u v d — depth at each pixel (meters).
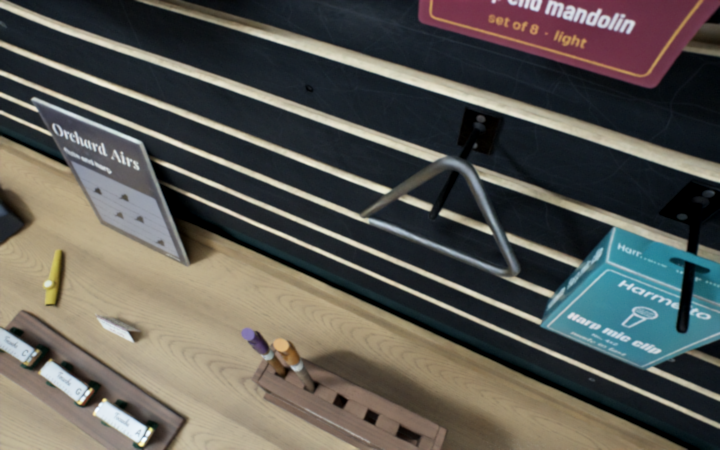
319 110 0.404
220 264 0.887
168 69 0.464
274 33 0.372
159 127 0.589
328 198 0.534
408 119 0.361
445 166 0.301
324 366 0.783
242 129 0.495
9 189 1.000
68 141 0.751
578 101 0.278
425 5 0.216
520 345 0.629
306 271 0.863
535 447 0.709
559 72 0.268
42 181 1.007
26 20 0.518
